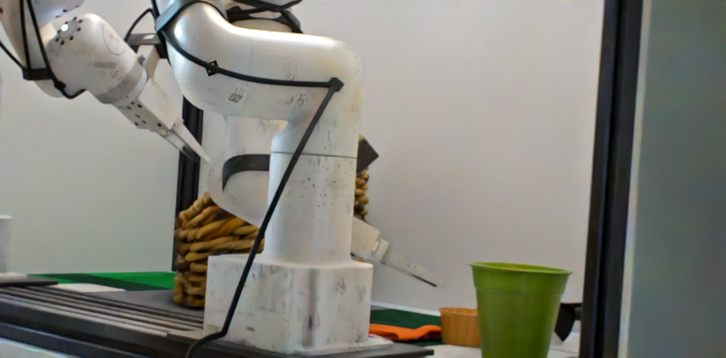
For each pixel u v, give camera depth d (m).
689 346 0.916
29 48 1.563
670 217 0.881
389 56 2.014
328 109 1.117
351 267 1.111
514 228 1.843
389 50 2.014
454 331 1.532
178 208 2.299
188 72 1.103
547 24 1.817
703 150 0.914
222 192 1.324
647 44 0.841
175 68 1.128
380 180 2.017
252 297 1.094
